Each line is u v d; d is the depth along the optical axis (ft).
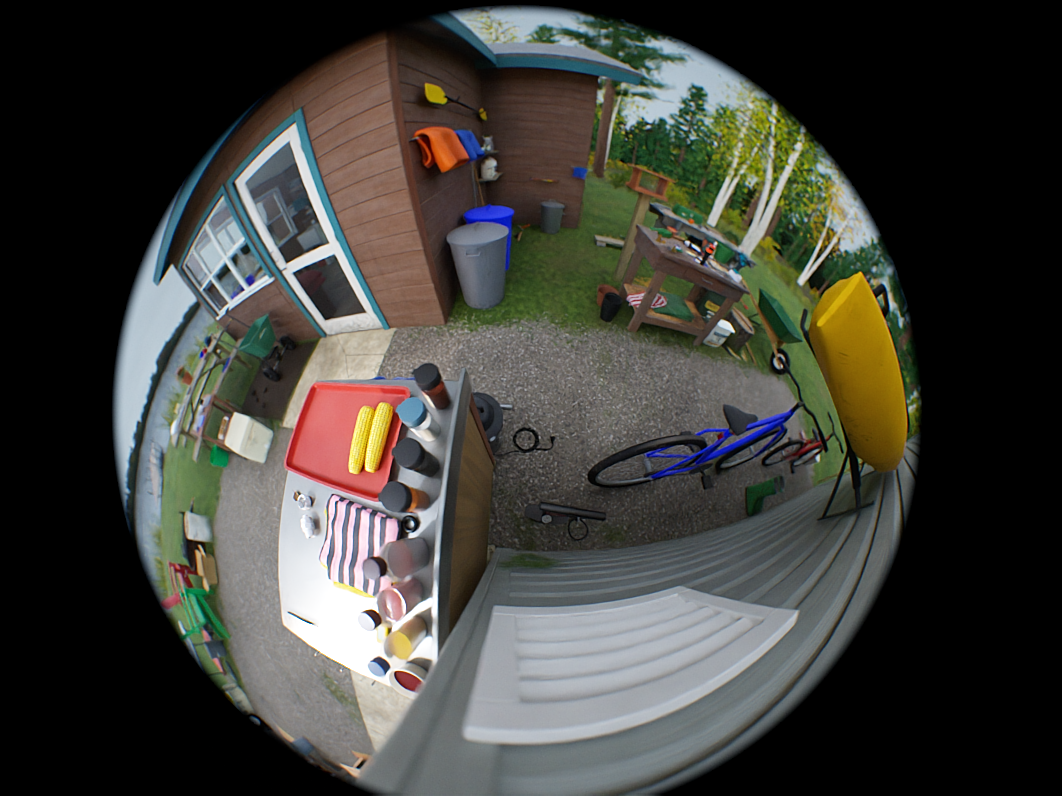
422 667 0.896
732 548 1.764
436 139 1.982
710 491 4.194
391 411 1.654
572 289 6.964
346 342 6.003
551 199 7.676
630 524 4.009
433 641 0.898
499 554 3.072
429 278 4.644
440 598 1.083
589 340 5.964
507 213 5.270
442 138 2.048
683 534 3.823
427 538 1.368
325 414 1.730
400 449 1.224
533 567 2.442
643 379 5.476
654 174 3.206
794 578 0.422
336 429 1.671
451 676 0.427
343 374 5.465
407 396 1.733
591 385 5.350
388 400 1.797
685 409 5.132
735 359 6.104
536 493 4.311
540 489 4.344
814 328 0.430
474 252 4.577
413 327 6.144
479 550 2.766
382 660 0.558
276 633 1.845
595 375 5.475
